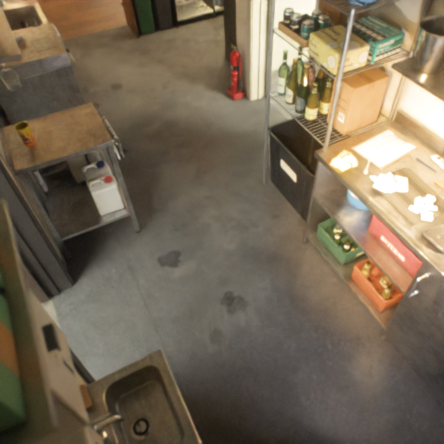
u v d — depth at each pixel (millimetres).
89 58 4970
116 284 2916
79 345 2634
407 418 2306
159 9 5175
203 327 2683
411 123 2463
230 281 2900
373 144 2424
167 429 1610
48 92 2965
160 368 1639
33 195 2542
